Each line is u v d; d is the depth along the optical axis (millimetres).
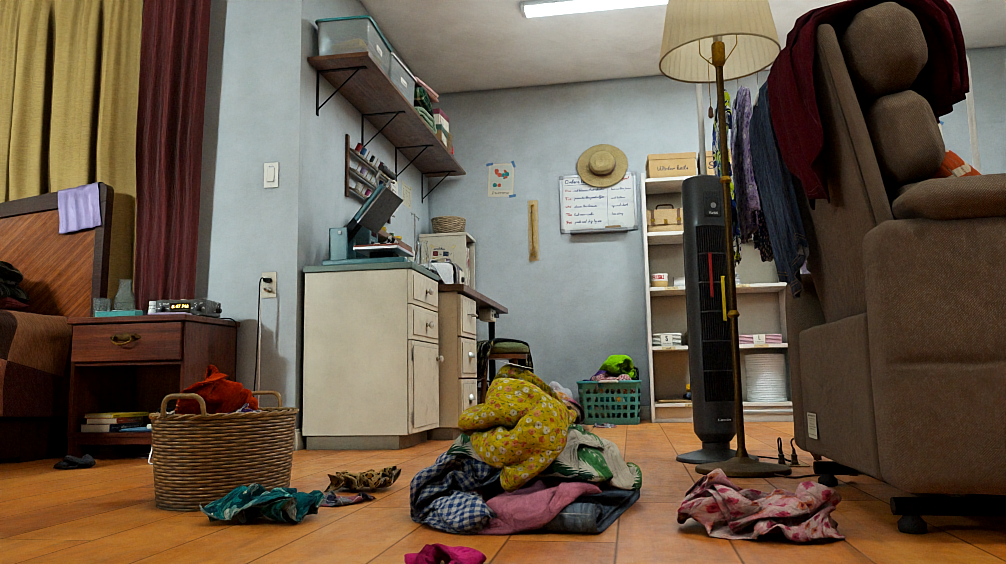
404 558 1145
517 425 1480
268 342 3320
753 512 1348
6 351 2864
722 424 2511
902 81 1503
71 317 3272
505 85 5580
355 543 1343
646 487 1967
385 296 3282
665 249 5239
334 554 1260
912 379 1280
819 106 1591
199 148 3410
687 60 2586
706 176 2625
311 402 3280
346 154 3971
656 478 2139
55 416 3082
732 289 2306
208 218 3446
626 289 5290
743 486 1954
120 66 3517
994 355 1260
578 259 5376
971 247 1287
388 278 3290
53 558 1267
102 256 3276
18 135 3500
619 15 4534
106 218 3310
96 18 3557
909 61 1476
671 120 5385
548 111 5551
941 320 1283
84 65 3526
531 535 1385
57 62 3534
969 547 1229
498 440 1474
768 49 2453
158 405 3338
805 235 1808
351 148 4001
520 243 5464
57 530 1516
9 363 2875
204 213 3453
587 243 5379
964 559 1151
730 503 1340
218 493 1730
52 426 3096
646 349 5215
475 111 5650
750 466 2171
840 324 1578
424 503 1575
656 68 5321
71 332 3199
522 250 5455
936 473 1258
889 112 1479
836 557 1178
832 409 1663
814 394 1821
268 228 3388
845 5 1527
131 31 3548
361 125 4242
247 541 1377
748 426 4277
